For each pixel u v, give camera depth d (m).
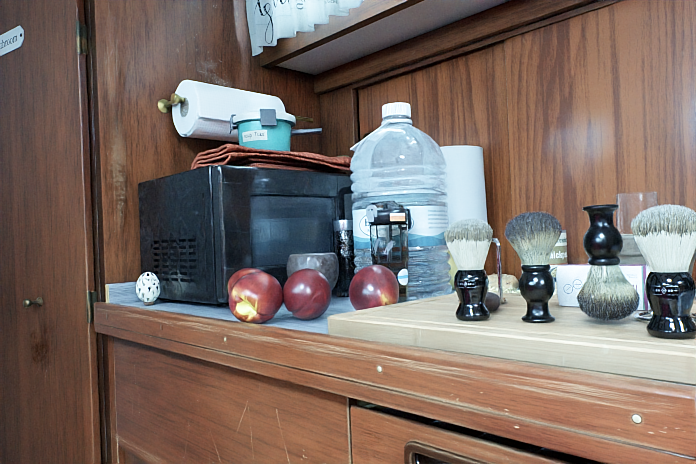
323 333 0.635
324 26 1.196
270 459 0.694
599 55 0.969
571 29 1.003
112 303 1.036
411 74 1.297
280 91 1.415
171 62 1.206
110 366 1.080
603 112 0.966
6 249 1.287
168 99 1.197
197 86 1.121
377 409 0.601
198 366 0.823
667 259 0.413
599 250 0.484
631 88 0.932
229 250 0.897
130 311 0.943
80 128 1.105
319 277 0.734
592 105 0.979
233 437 0.756
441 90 1.235
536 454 0.426
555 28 1.025
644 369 0.384
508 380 0.422
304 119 1.371
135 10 1.153
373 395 0.527
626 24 0.935
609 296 0.476
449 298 0.745
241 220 0.916
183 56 1.226
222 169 0.894
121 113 1.124
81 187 1.104
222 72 1.296
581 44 0.991
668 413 0.342
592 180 0.983
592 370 0.410
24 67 1.226
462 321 0.542
